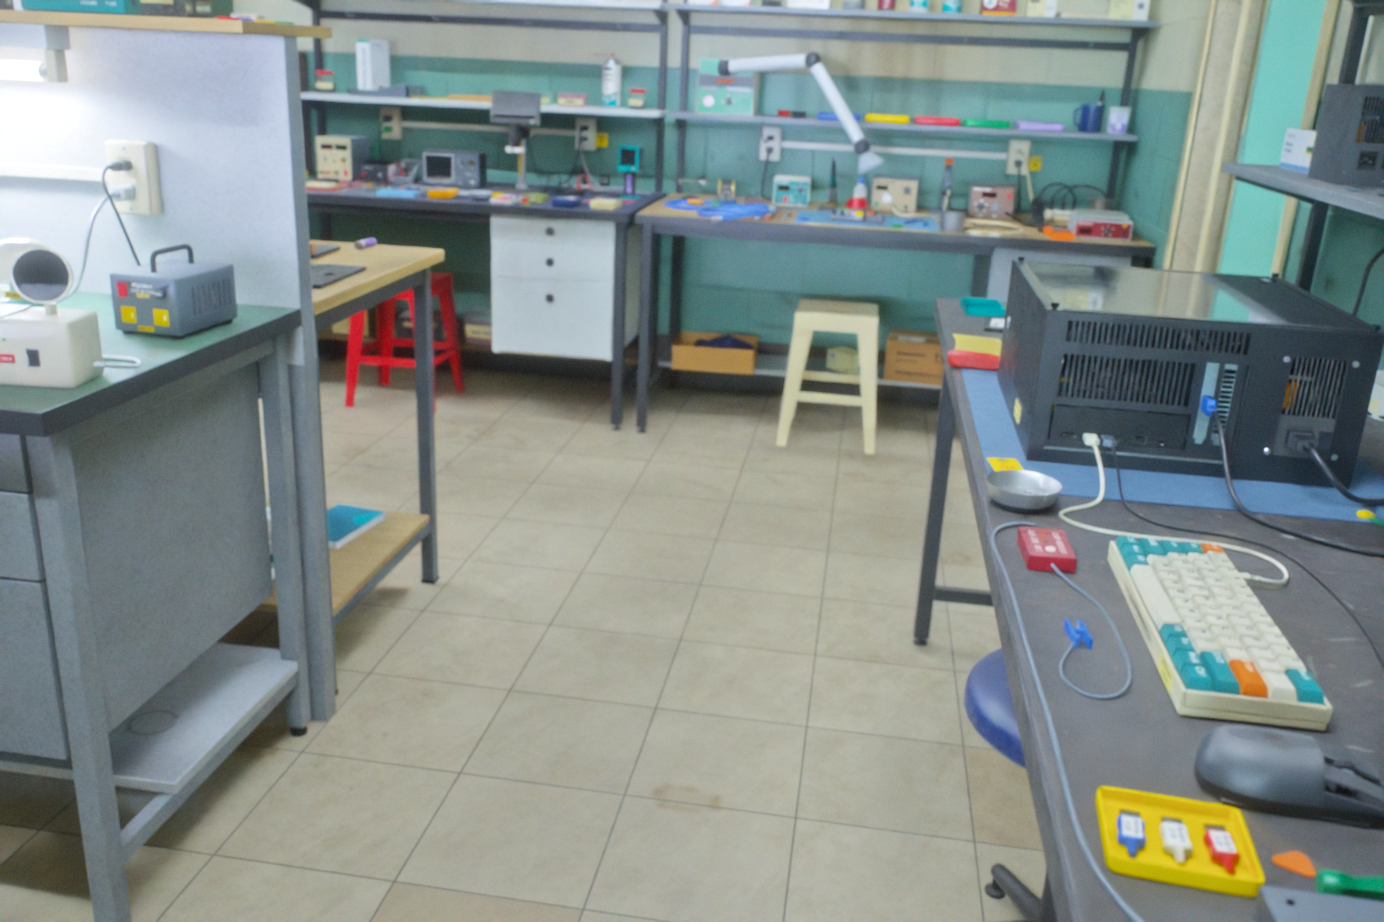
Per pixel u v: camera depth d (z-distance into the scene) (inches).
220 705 78.16
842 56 166.31
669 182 175.64
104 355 63.36
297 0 169.65
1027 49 162.19
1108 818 29.02
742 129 171.59
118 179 75.89
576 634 103.47
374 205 154.98
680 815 79.24
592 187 170.09
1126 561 42.42
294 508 81.36
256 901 69.58
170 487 68.84
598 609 108.36
